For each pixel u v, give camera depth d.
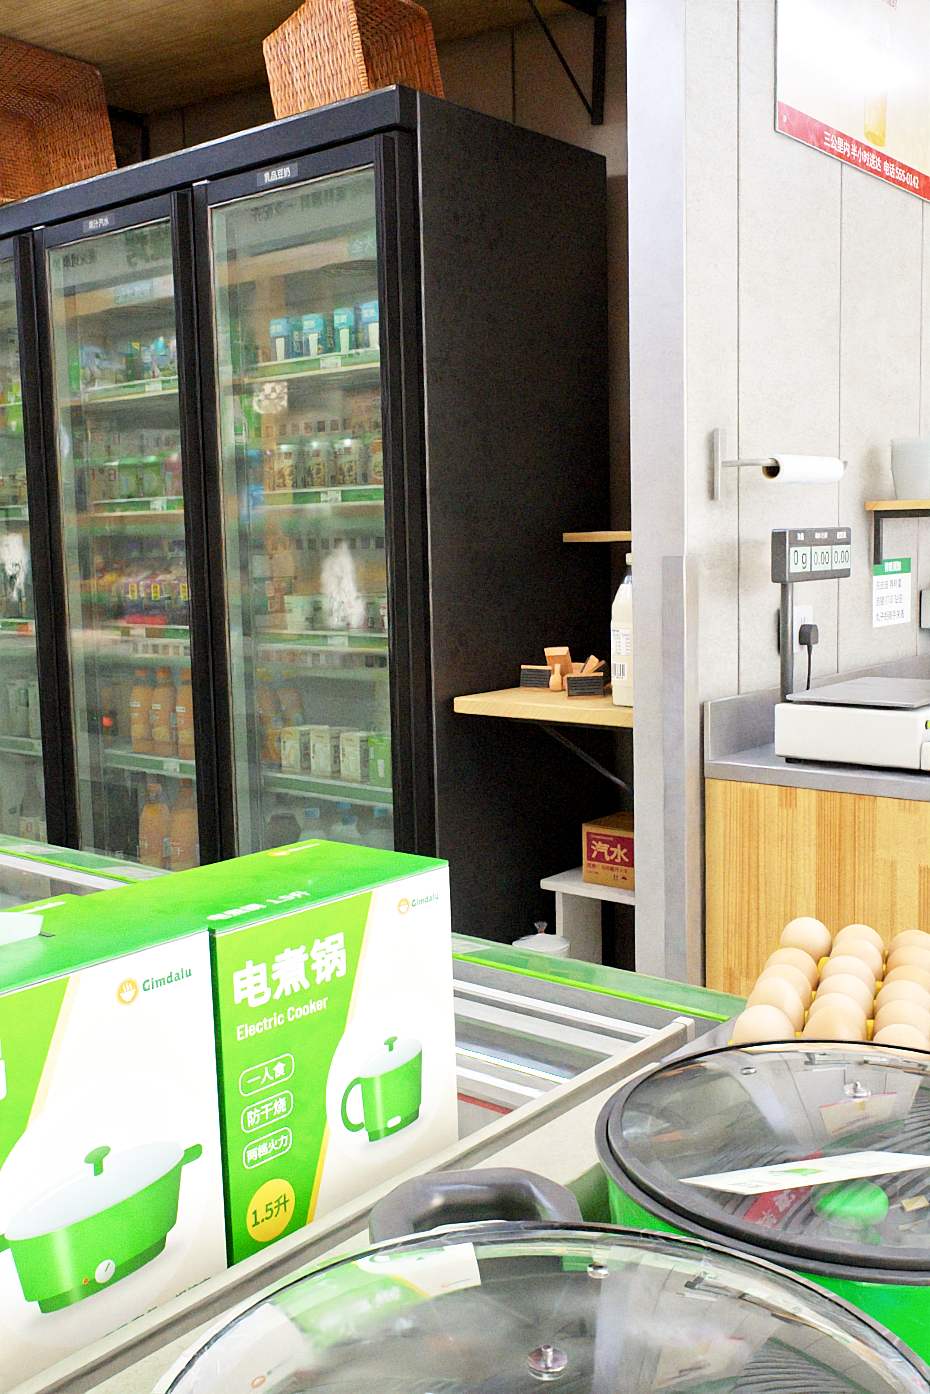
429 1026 0.910
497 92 3.327
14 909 0.812
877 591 2.854
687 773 2.307
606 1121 0.796
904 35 2.824
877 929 2.165
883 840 2.144
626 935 3.335
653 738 2.343
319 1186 0.838
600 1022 1.194
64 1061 0.694
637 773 2.371
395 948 0.881
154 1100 0.740
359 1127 0.863
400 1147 0.893
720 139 2.288
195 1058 0.761
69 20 3.300
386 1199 0.694
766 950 2.296
